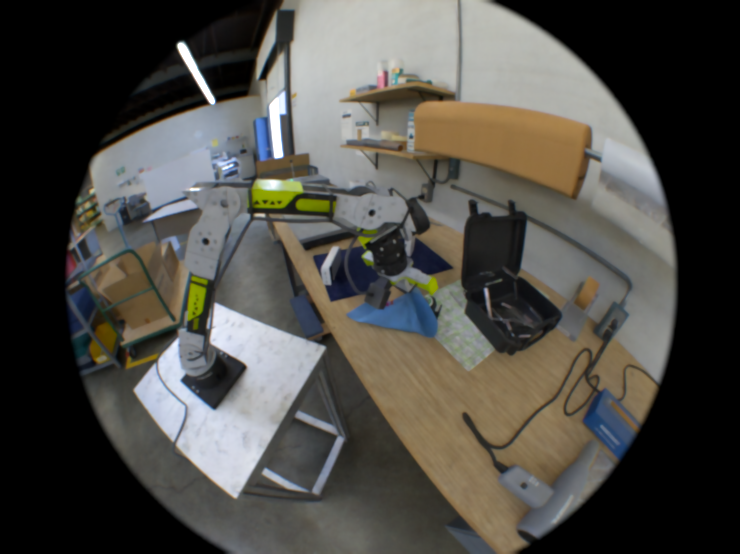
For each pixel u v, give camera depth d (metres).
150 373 0.424
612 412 0.274
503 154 0.501
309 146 2.706
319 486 0.786
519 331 0.571
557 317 0.522
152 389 0.389
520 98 0.567
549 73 0.405
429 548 0.572
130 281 1.127
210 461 0.297
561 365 0.471
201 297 0.308
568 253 0.656
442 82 0.783
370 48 1.068
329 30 1.309
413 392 0.456
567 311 0.606
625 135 0.292
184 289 1.793
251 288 2.156
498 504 0.242
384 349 0.549
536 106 0.532
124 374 1.140
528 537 0.149
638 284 0.409
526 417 0.380
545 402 0.398
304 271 0.811
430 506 0.779
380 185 1.618
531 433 0.347
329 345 1.642
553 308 0.559
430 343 0.562
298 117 2.769
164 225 2.380
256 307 1.940
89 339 1.016
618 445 0.215
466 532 0.348
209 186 0.248
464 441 0.361
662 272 0.309
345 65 1.382
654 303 0.351
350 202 0.317
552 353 0.507
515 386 0.446
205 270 0.292
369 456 1.026
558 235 0.659
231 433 0.358
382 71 0.926
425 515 0.739
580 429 0.316
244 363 0.487
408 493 0.850
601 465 0.219
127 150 3.829
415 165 1.233
